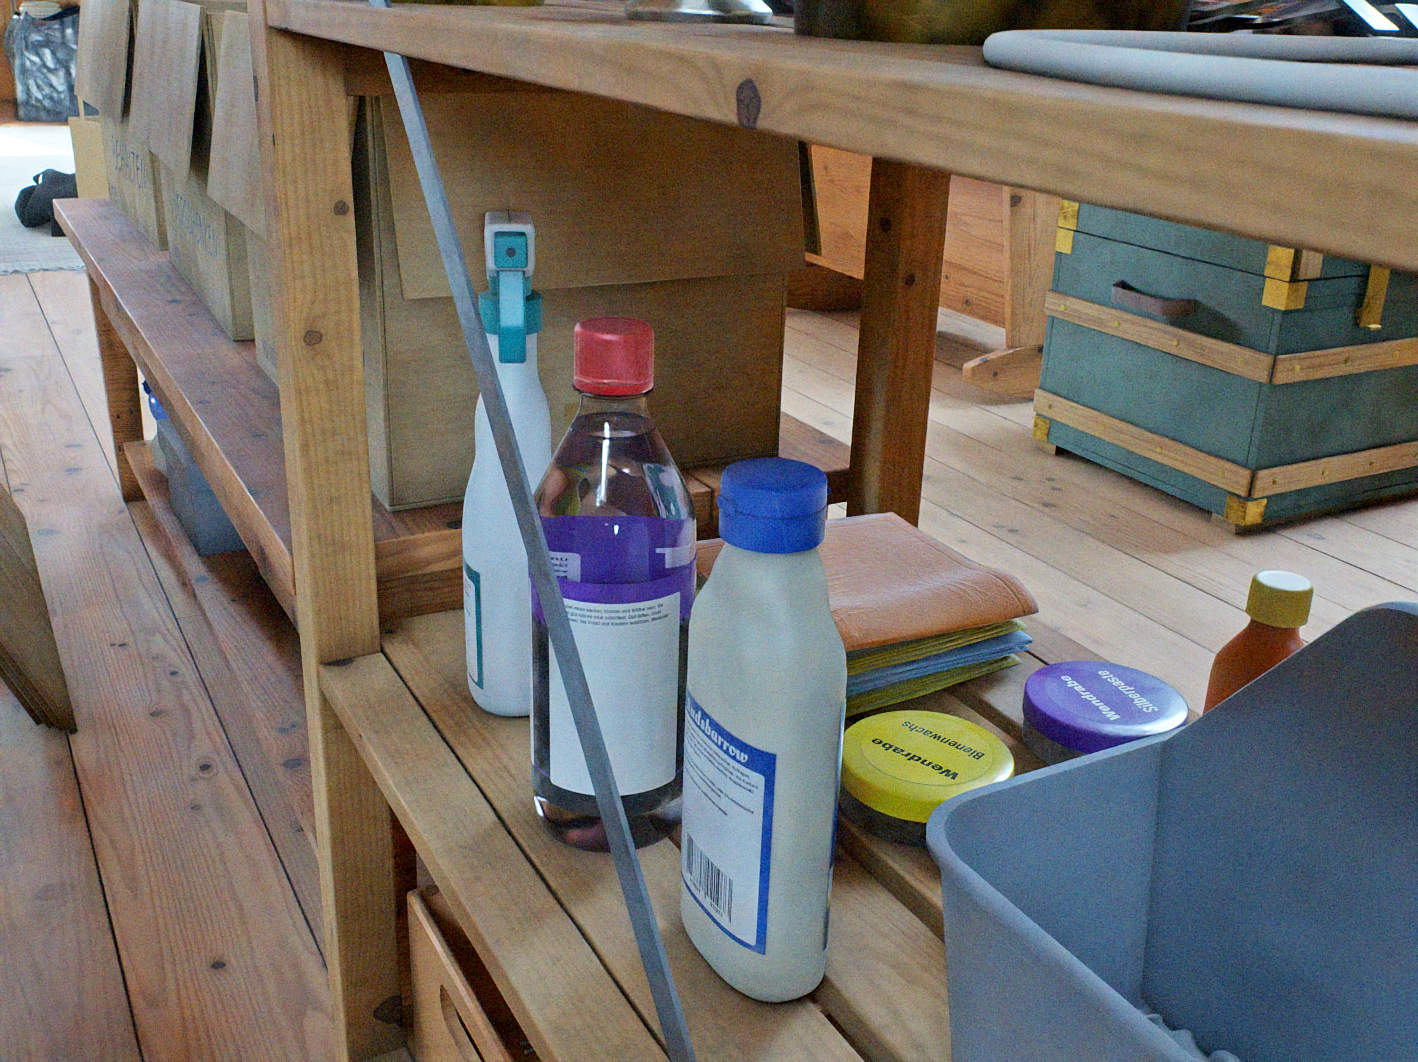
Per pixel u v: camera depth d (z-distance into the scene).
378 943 0.915
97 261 1.629
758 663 0.513
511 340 0.697
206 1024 1.106
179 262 1.562
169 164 1.312
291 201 0.730
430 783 0.709
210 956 1.181
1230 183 0.197
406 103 0.524
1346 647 0.457
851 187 3.127
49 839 1.328
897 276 0.937
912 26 0.392
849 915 0.621
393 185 0.829
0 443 2.384
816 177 3.243
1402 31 0.406
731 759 0.535
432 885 0.891
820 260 3.334
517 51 0.417
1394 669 0.442
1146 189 0.210
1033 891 0.523
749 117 0.307
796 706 0.511
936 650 0.809
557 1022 0.551
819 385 2.909
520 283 0.692
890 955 0.596
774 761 0.520
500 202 0.862
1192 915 0.537
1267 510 2.187
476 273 0.860
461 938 0.912
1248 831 0.506
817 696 0.513
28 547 1.930
